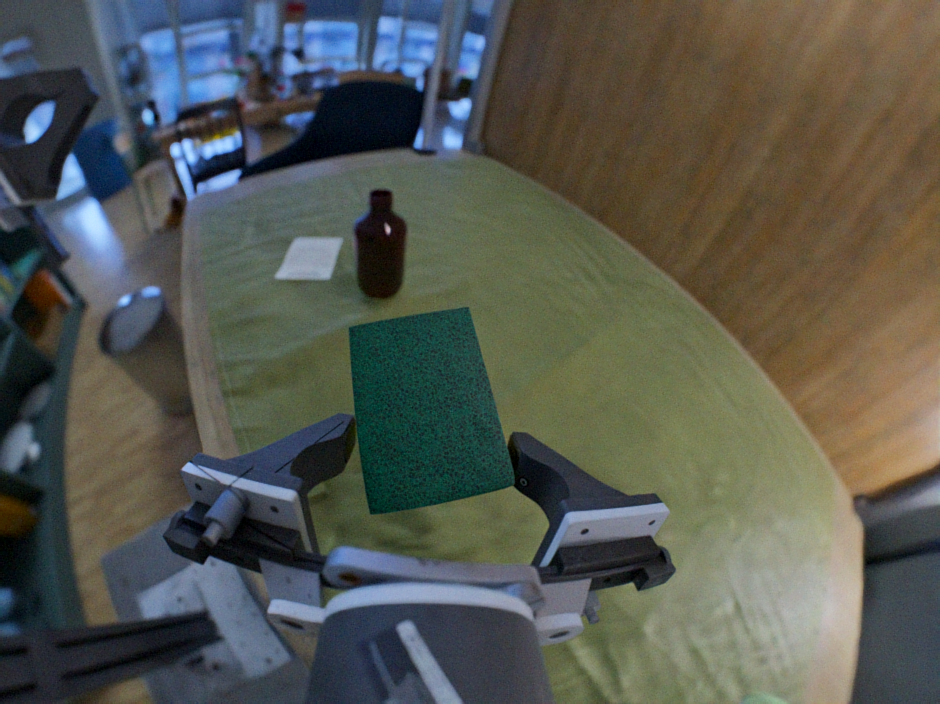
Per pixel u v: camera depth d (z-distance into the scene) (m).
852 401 0.317
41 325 0.641
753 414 0.400
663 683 0.154
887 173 0.144
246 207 0.469
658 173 0.520
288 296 0.353
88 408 0.712
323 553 0.201
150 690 0.150
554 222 0.625
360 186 0.572
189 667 0.186
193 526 0.062
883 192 0.164
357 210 0.506
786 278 0.389
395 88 1.131
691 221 0.514
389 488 0.126
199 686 0.193
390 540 0.221
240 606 0.308
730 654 0.165
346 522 0.221
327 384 0.294
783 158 0.295
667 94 0.403
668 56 0.348
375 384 0.146
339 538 0.212
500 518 0.249
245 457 0.092
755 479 0.317
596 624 0.196
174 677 0.183
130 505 0.607
